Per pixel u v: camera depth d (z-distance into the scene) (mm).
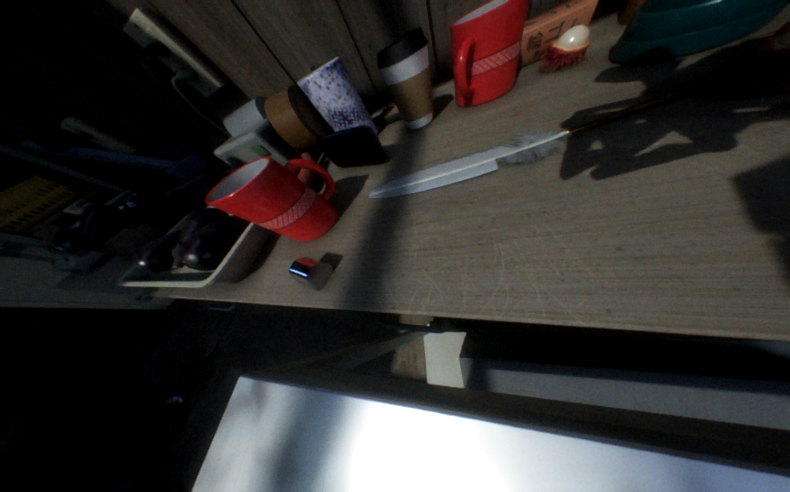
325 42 328
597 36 246
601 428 71
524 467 67
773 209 88
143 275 310
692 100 138
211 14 303
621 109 158
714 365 373
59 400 1299
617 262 99
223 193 176
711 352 383
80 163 678
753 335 71
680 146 122
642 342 425
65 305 1251
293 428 102
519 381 396
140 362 1405
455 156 207
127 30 309
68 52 363
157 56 326
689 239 93
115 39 340
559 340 478
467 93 233
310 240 216
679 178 111
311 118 278
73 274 605
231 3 290
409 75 214
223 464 105
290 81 388
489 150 188
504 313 104
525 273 112
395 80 221
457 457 75
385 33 312
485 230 139
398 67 207
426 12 288
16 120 520
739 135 112
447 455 76
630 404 328
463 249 136
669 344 409
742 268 81
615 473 60
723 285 80
